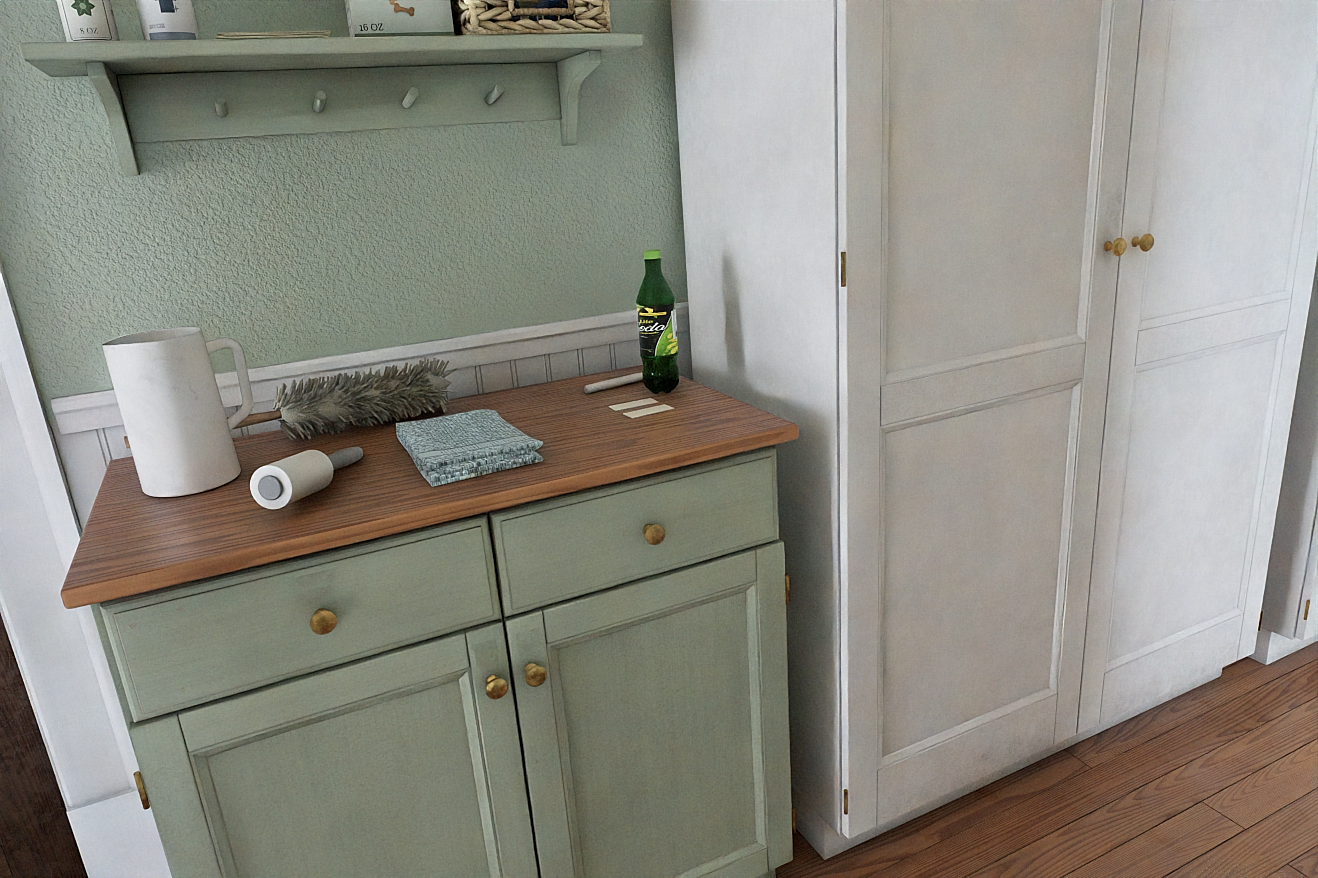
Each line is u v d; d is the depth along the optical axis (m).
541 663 1.177
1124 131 1.387
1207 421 1.682
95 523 1.064
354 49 1.171
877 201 1.217
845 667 1.423
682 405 1.372
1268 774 1.736
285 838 1.089
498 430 1.244
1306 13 1.515
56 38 1.184
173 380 1.098
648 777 1.316
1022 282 1.383
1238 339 1.648
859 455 1.317
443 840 1.189
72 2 1.082
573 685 1.217
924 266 1.291
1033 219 1.360
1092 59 1.331
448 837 1.191
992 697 1.609
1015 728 1.649
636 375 1.524
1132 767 1.781
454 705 1.145
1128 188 1.423
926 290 1.304
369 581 1.046
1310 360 1.857
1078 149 1.365
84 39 1.095
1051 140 1.336
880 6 1.143
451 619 1.105
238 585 0.982
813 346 1.322
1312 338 1.845
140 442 1.112
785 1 1.222
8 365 1.234
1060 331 1.448
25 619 1.325
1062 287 1.424
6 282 1.221
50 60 1.040
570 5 1.296
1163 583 1.753
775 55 1.267
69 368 1.284
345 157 1.372
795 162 1.273
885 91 1.180
